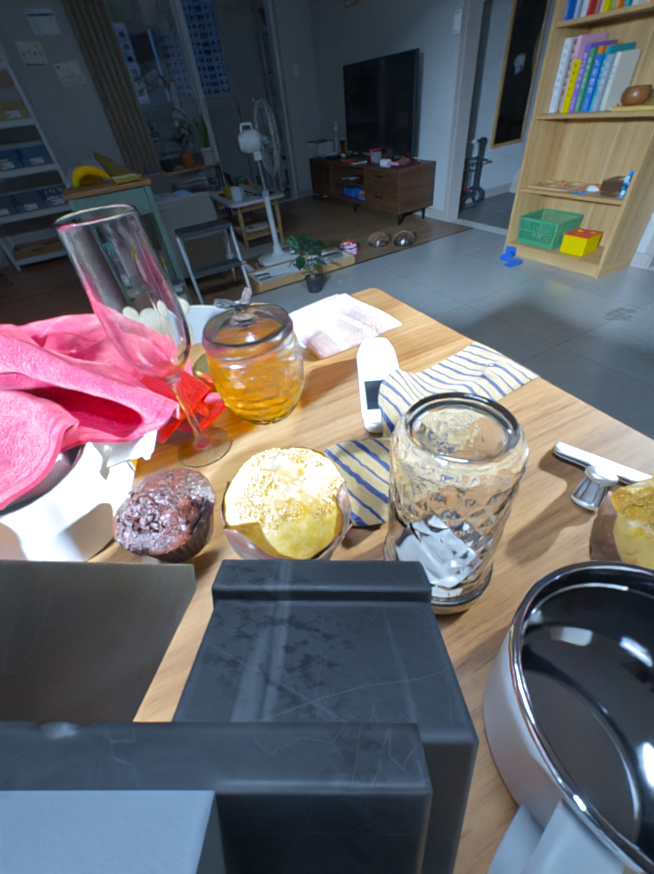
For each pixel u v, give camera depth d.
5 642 0.054
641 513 0.193
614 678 0.201
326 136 4.559
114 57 3.432
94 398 0.322
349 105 3.663
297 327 0.545
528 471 0.318
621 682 0.199
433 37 2.859
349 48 3.664
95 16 3.266
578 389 1.505
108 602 0.079
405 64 2.918
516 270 2.441
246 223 3.511
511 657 0.145
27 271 3.716
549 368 1.629
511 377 0.404
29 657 0.058
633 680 0.200
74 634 0.068
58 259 3.935
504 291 2.233
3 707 0.054
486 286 2.312
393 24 3.124
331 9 3.675
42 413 0.267
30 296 3.132
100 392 0.292
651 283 2.101
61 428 0.261
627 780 0.173
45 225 3.922
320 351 0.490
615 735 0.184
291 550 0.211
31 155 3.551
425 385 0.413
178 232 2.338
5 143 3.480
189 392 0.393
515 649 0.146
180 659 0.239
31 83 3.356
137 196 2.044
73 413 0.304
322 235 3.538
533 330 1.873
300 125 4.492
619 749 0.181
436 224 3.393
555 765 0.122
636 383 1.494
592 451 0.326
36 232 3.920
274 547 0.211
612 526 0.200
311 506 0.217
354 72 3.432
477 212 3.530
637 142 2.043
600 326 1.832
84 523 0.280
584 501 0.290
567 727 0.188
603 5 1.831
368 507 0.300
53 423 0.265
